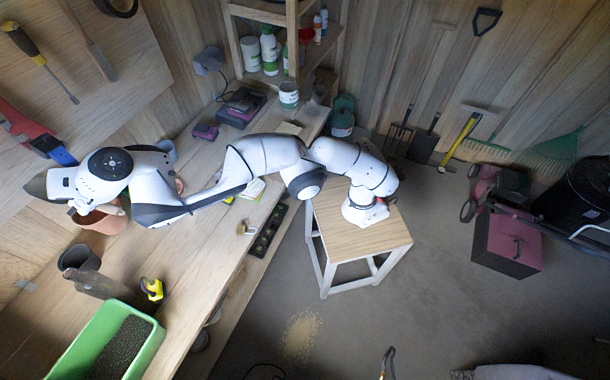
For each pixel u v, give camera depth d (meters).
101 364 0.798
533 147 2.026
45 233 0.936
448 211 2.109
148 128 1.176
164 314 0.885
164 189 0.596
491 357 1.565
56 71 0.779
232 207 1.112
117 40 0.903
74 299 0.910
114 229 1.011
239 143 0.665
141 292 0.923
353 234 1.214
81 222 0.953
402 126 2.224
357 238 1.203
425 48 1.857
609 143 1.812
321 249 1.931
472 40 1.666
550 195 1.888
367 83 2.242
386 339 1.615
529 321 1.672
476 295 1.758
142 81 1.039
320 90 2.041
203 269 0.968
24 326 0.864
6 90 0.697
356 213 1.190
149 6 0.992
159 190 0.588
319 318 1.678
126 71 0.968
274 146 0.683
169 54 1.142
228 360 1.553
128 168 0.527
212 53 1.299
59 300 0.908
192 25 1.199
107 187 0.523
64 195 0.569
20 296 0.915
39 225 0.910
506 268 1.677
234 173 0.652
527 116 1.904
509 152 2.163
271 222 1.758
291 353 1.574
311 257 1.783
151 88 1.085
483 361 1.554
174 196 0.610
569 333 1.636
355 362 1.550
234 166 0.652
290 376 1.512
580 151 1.928
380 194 0.943
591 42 1.481
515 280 1.812
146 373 0.795
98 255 0.996
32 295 0.917
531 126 1.943
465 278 1.819
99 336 0.795
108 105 0.951
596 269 1.856
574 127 1.830
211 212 1.099
